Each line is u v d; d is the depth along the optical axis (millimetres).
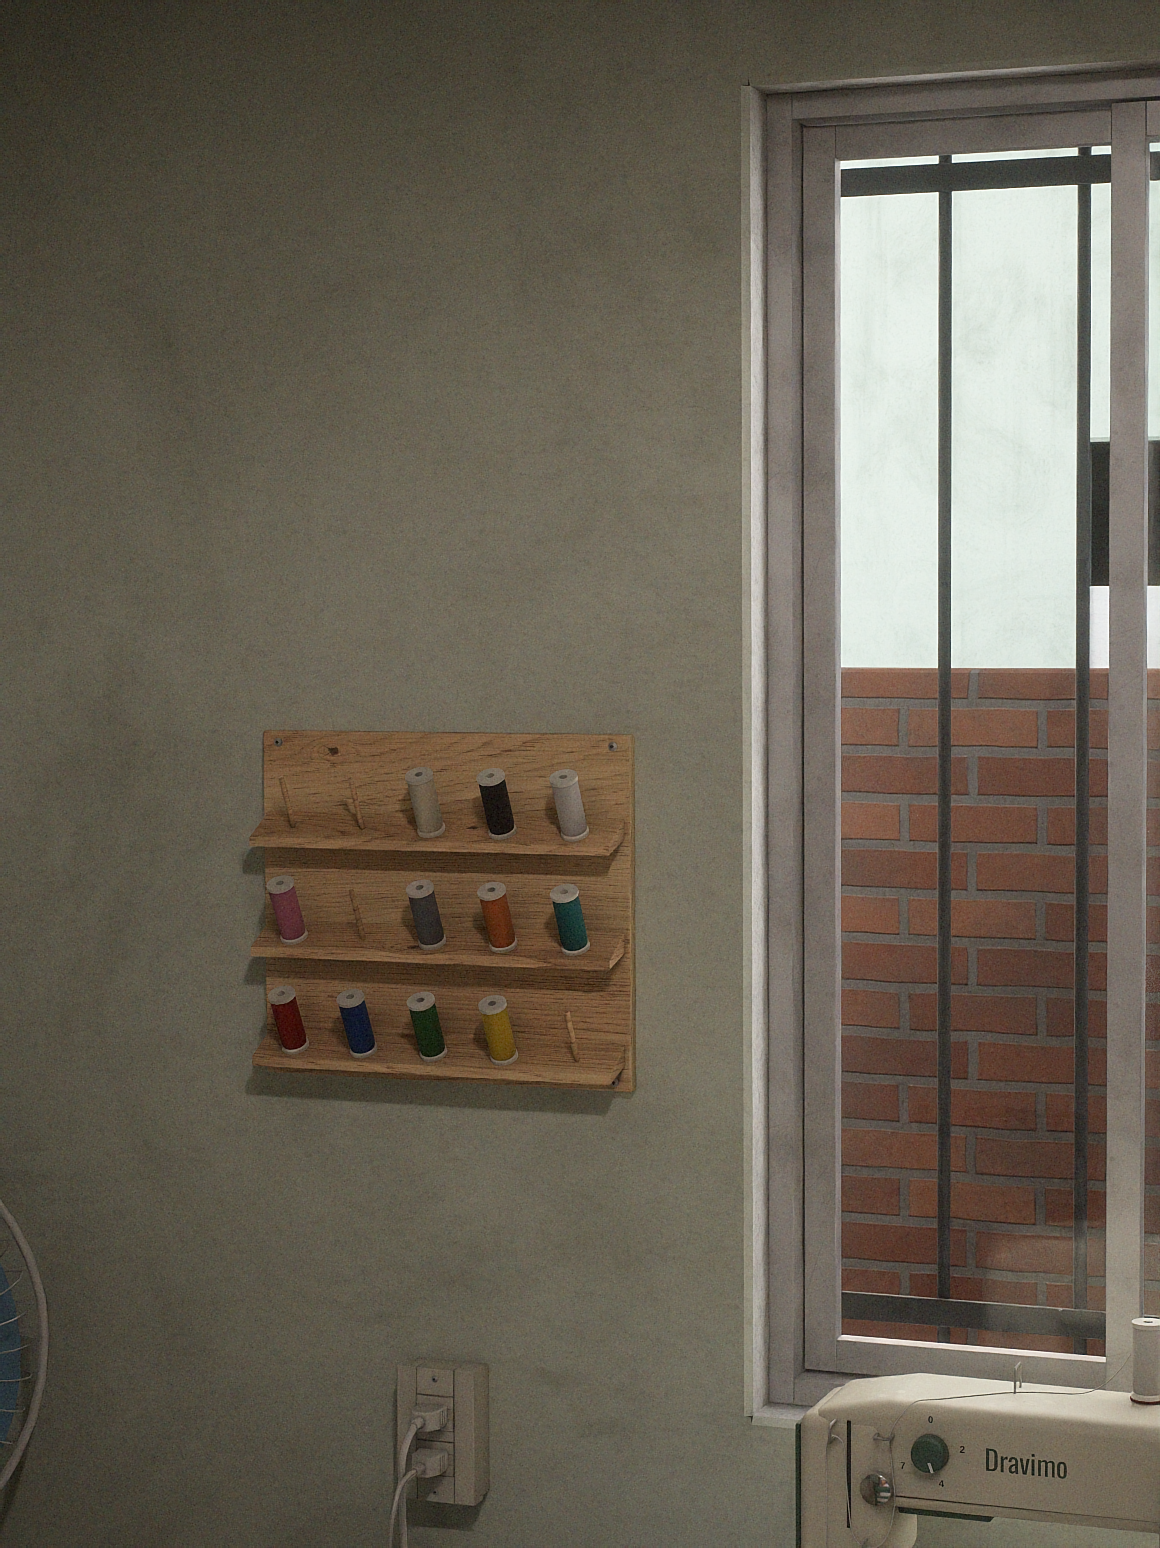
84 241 2699
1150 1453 2157
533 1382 2607
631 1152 2563
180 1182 2718
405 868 2607
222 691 2676
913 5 2423
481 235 2565
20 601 2743
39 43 2704
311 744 2632
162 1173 2724
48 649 2735
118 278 2689
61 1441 2777
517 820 2561
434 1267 2634
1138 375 2431
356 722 2631
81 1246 2758
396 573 2610
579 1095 2577
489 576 2579
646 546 2528
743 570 2500
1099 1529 2439
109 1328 2752
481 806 2579
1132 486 2437
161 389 2680
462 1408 2587
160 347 2678
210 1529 2727
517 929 2572
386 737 2606
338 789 2625
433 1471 2571
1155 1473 2156
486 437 2573
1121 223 2429
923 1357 2564
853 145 2526
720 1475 2551
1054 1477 2182
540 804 2560
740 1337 2538
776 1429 2531
